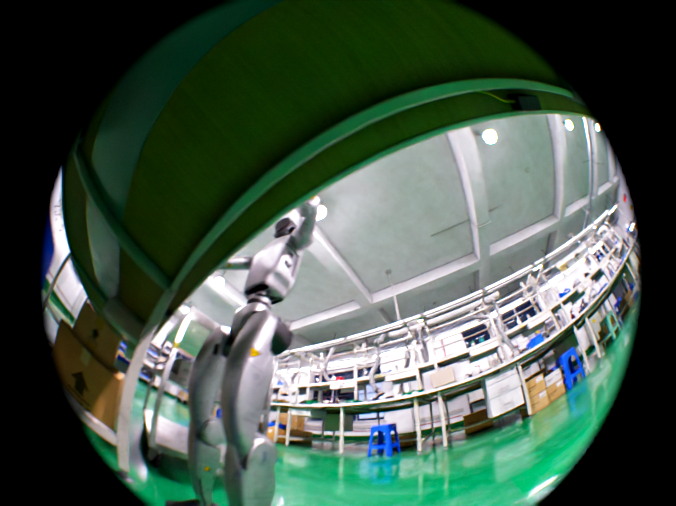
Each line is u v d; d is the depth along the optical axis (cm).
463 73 12.4
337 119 22.2
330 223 329.2
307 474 84.9
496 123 161.3
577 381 58.7
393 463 114.2
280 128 22.9
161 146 19.6
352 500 43.3
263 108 19.9
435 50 10.3
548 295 349.0
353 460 143.8
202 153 23.7
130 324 69.0
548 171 179.7
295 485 59.3
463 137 179.1
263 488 17.5
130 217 29.5
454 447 119.0
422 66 13.7
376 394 241.7
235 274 422.5
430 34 7.5
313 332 606.6
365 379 281.7
